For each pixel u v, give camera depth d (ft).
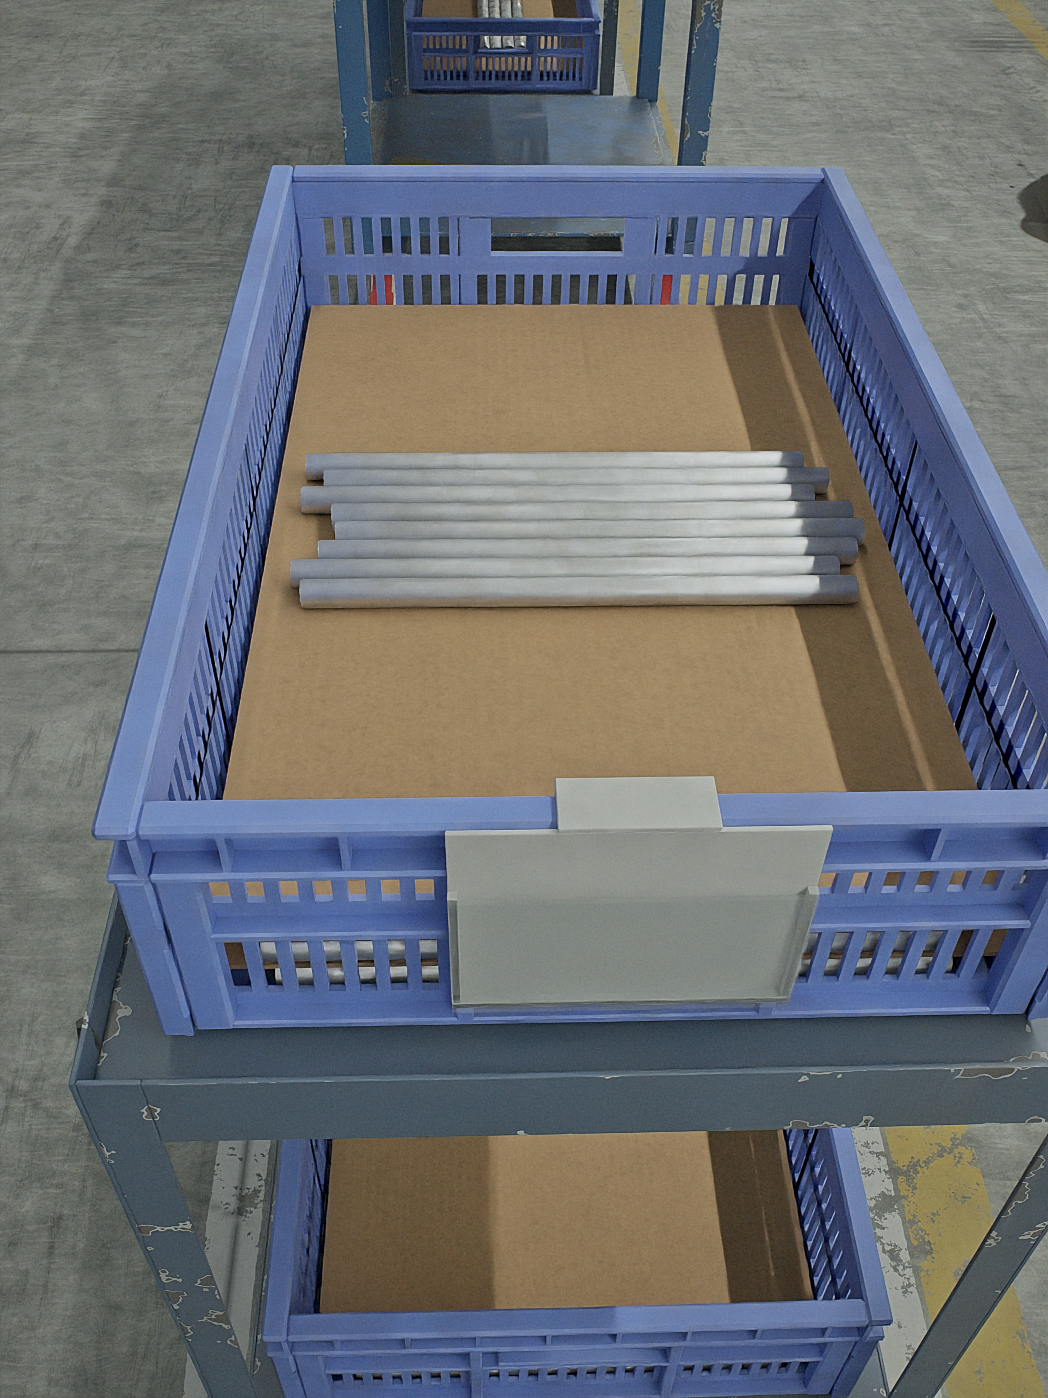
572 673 2.228
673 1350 2.813
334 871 1.634
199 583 1.947
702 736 2.125
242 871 1.632
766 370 2.957
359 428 2.762
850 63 10.857
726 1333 2.783
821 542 2.417
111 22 11.365
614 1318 2.717
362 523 2.438
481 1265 3.166
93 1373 3.472
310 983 1.897
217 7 11.689
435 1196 3.289
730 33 11.356
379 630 2.301
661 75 10.575
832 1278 3.010
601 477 2.565
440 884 1.716
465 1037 1.918
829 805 1.606
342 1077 1.789
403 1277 3.143
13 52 10.795
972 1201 3.849
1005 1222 2.164
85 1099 1.800
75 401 6.926
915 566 2.392
